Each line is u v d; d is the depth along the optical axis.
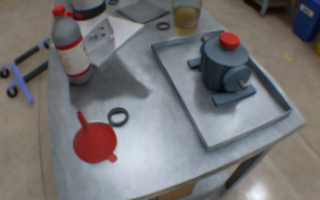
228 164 0.480
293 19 2.598
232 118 0.553
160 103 0.594
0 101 1.732
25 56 1.977
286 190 1.190
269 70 1.900
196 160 0.488
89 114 0.575
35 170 1.320
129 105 0.592
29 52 1.998
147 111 0.578
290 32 2.358
